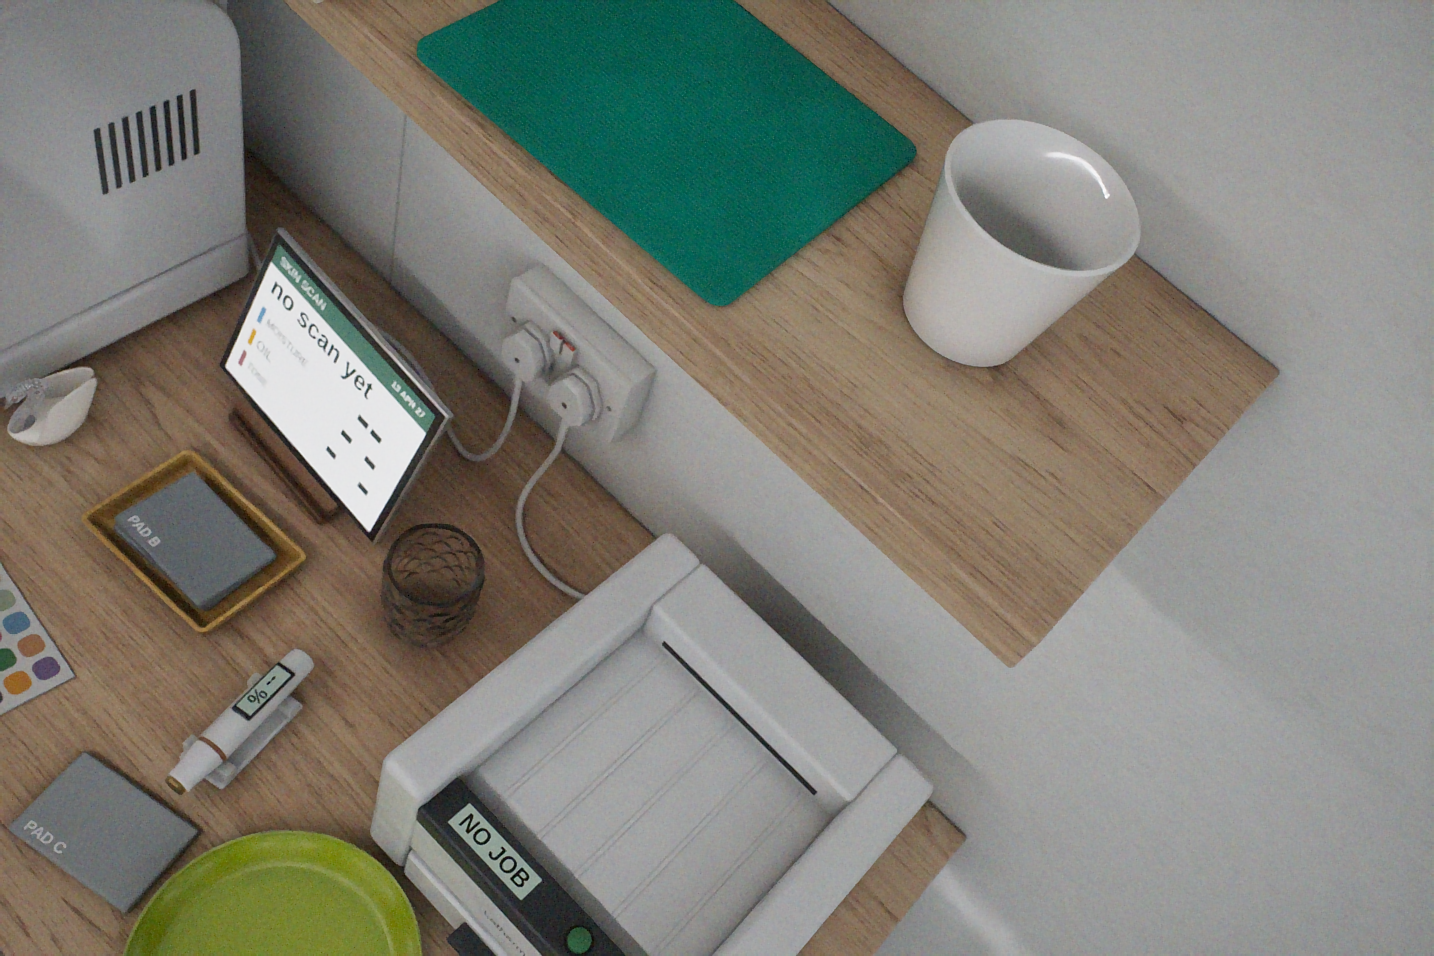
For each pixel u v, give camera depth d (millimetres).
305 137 1319
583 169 674
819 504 1091
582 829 980
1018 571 618
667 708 1051
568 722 1022
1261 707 894
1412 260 669
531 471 1288
